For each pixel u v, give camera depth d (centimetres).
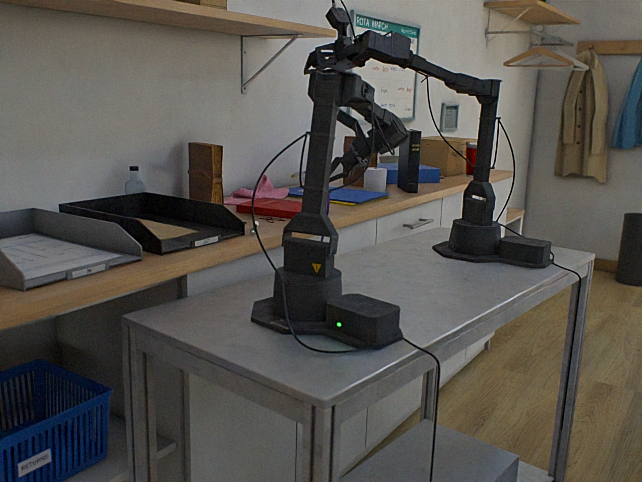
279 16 214.3
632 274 435.2
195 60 185.5
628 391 278.0
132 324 113.8
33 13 142.6
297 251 115.5
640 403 267.2
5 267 105.8
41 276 109.9
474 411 256.2
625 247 436.4
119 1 129.3
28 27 142.1
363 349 102.0
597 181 465.1
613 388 280.4
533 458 224.0
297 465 176.6
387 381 98.6
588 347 326.0
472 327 120.1
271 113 218.6
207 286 134.5
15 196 145.6
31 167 147.8
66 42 150.4
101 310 145.3
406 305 125.8
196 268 129.2
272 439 164.2
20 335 149.0
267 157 220.4
